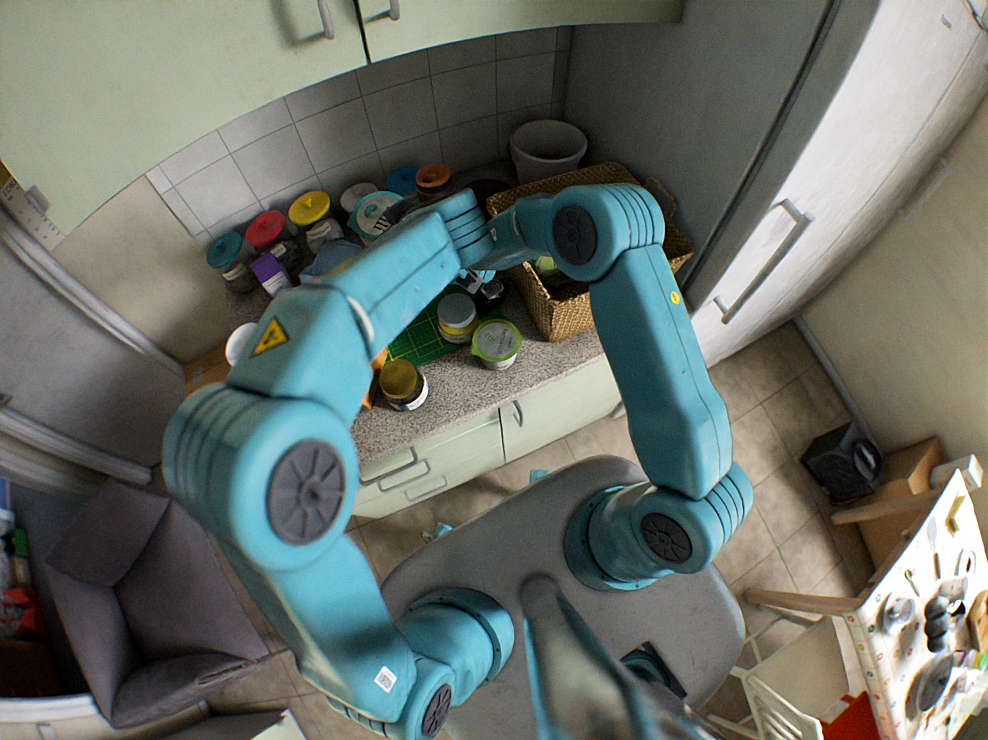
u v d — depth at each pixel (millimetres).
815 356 1811
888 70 310
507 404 846
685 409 352
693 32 475
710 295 784
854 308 1484
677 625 492
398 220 459
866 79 319
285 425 166
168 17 194
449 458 1028
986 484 893
